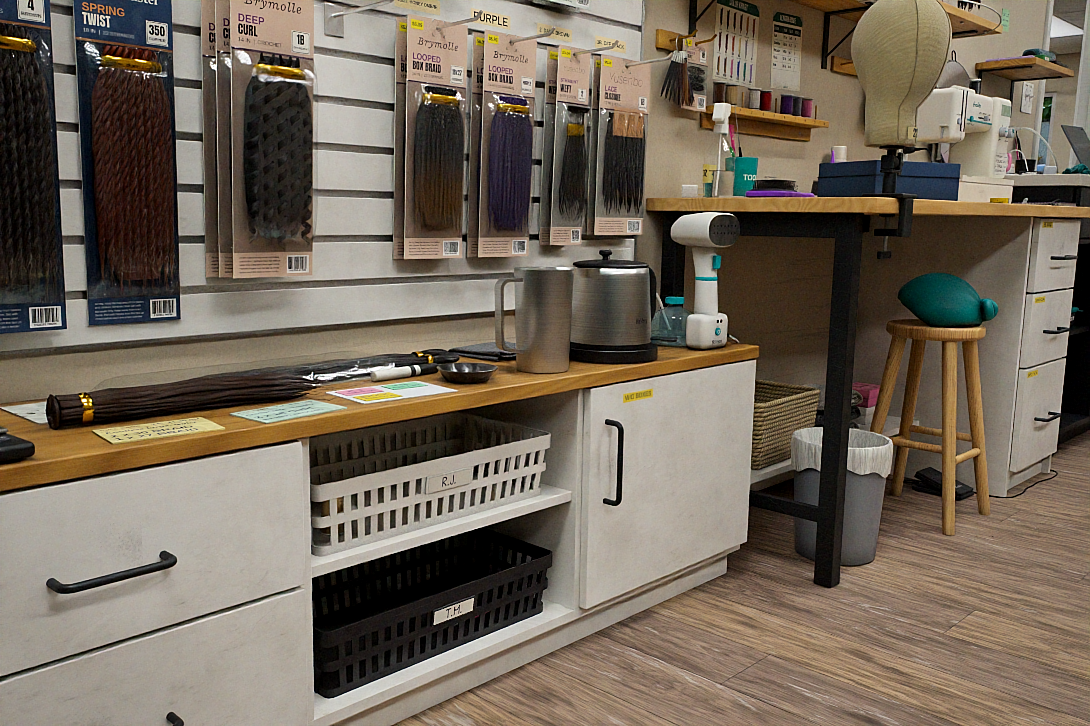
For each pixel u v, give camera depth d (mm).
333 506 1318
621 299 1701
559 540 1687
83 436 1105
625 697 1544
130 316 1369
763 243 2598
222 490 1148
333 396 1366
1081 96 4688
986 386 2702
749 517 2479
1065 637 1800
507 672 1621
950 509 2362
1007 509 2589
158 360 1432
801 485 2170
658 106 2204
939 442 2810
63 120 1281
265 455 1184
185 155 1404
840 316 1932
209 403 1260
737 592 1983
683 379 1803
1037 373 2718
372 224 1653
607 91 1977
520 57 1778
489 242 1796
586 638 1756
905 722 1485
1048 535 2381
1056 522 2485
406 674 1439
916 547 2275
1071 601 1971
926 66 1829
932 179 2259
